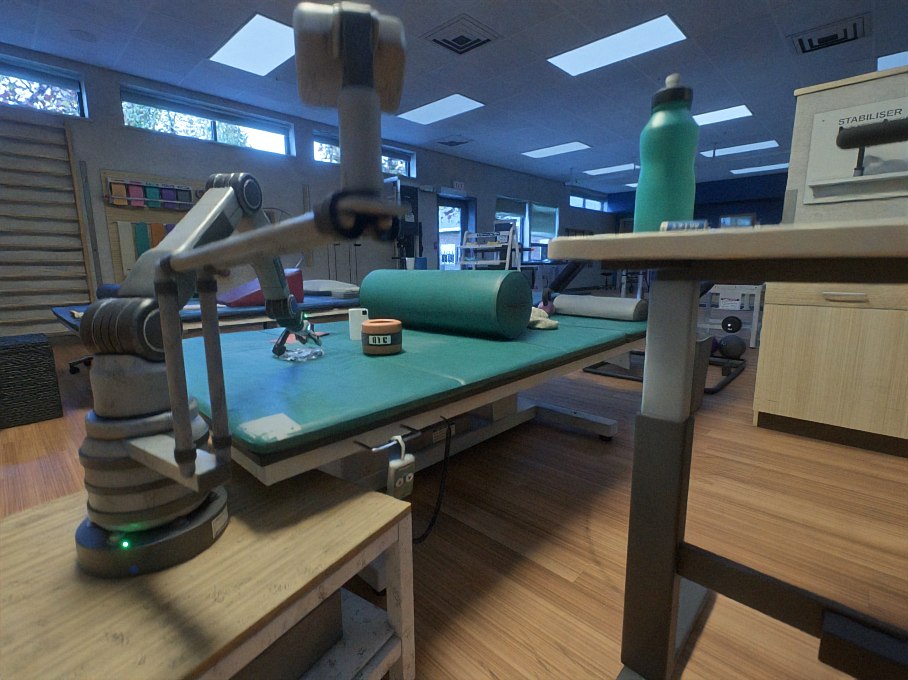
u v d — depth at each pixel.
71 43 4.138
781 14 3.747
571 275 5.548
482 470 1.765
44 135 4.381
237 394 0.942
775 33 4.057
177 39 4.068
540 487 1.629
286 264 6.310
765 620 1.022
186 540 0.653
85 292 4.735
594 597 1.094
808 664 0.912
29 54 4.250
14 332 4.378
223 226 0.808
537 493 1.586
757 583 0.701
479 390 1.113
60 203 4.440
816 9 3.681
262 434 0.727
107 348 0.624
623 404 2.569
